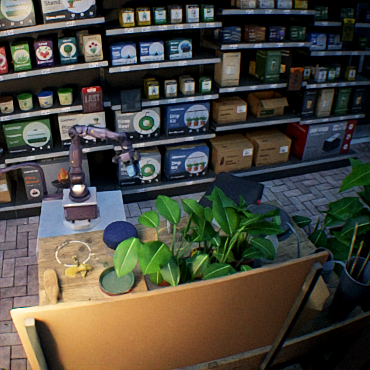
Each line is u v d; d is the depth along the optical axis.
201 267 1.249
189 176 3.296
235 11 2.496
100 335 0.851
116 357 0.919
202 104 2.958
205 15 2.559
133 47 2.698
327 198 2.953
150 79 2.945
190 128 3.078
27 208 3.305
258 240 1.365
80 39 2.829
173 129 3.082
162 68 3.149
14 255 2.946
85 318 0.806
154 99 2.904
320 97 2.982
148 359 0.942
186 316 0.838
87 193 2.139
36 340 0.805
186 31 2.973
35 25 2.535
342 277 1.115
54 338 0.845
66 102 2.895
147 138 3.126
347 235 1.665
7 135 3.028
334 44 2.711
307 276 0.804
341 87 2.944
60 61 2.754
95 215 2.147
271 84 2.835
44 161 3.195
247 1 2.493
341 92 2.944
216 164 3.259
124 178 3.281
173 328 0.863
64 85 3.188
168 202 1.538
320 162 3.258
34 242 3.056
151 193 3.306
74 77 3.154
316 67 2.862
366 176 1.321
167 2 2.832
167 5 2.624
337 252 1.711
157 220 1.523
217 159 3.228
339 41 2.697
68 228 2.192
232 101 3.056
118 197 2.396
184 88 2.886
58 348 0.872
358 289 1.038
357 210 1.705
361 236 1.671
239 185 2.669
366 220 1.590
